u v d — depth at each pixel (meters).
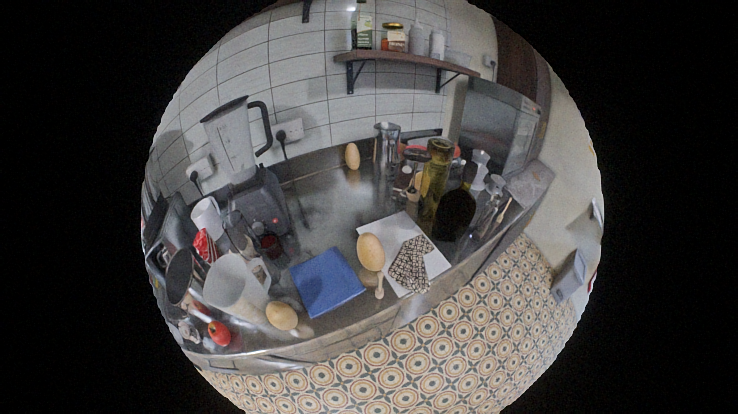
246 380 0.674
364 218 0.590
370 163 0.823
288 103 0.532
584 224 0.780
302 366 0.775
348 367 0.916
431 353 0.968
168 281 0.216
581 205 0.804
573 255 0.957
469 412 0.512
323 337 0.355
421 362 0.928
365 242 0.398
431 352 0.973
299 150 0.677
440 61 0.448
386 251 0.505
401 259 0.462
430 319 1.152
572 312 0.749
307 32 0.362
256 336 0.316
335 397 0.740
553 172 1.086
